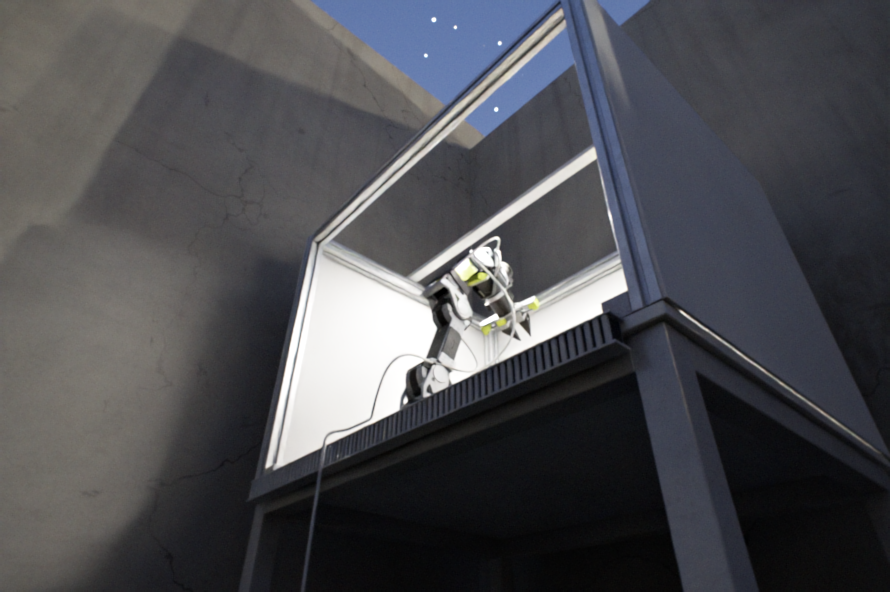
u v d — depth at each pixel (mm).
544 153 2590
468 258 1364
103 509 1229
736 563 476
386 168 1419
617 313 655
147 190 1649
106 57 1757
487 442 803
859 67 1583
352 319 1663
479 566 1876
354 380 1566
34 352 1269
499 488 1163
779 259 1175
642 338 623
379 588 1600
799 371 859
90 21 1775
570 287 1828
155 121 1778
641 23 2441
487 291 1382
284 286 1842
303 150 2203
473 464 1034
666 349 594
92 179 1547
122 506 1256
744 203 1191
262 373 1645
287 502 1111
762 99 1789
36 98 1538
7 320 1260
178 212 1689
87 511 1207
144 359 1430
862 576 1127
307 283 1555
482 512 1333
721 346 677
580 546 1423
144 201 1627
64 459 1220
